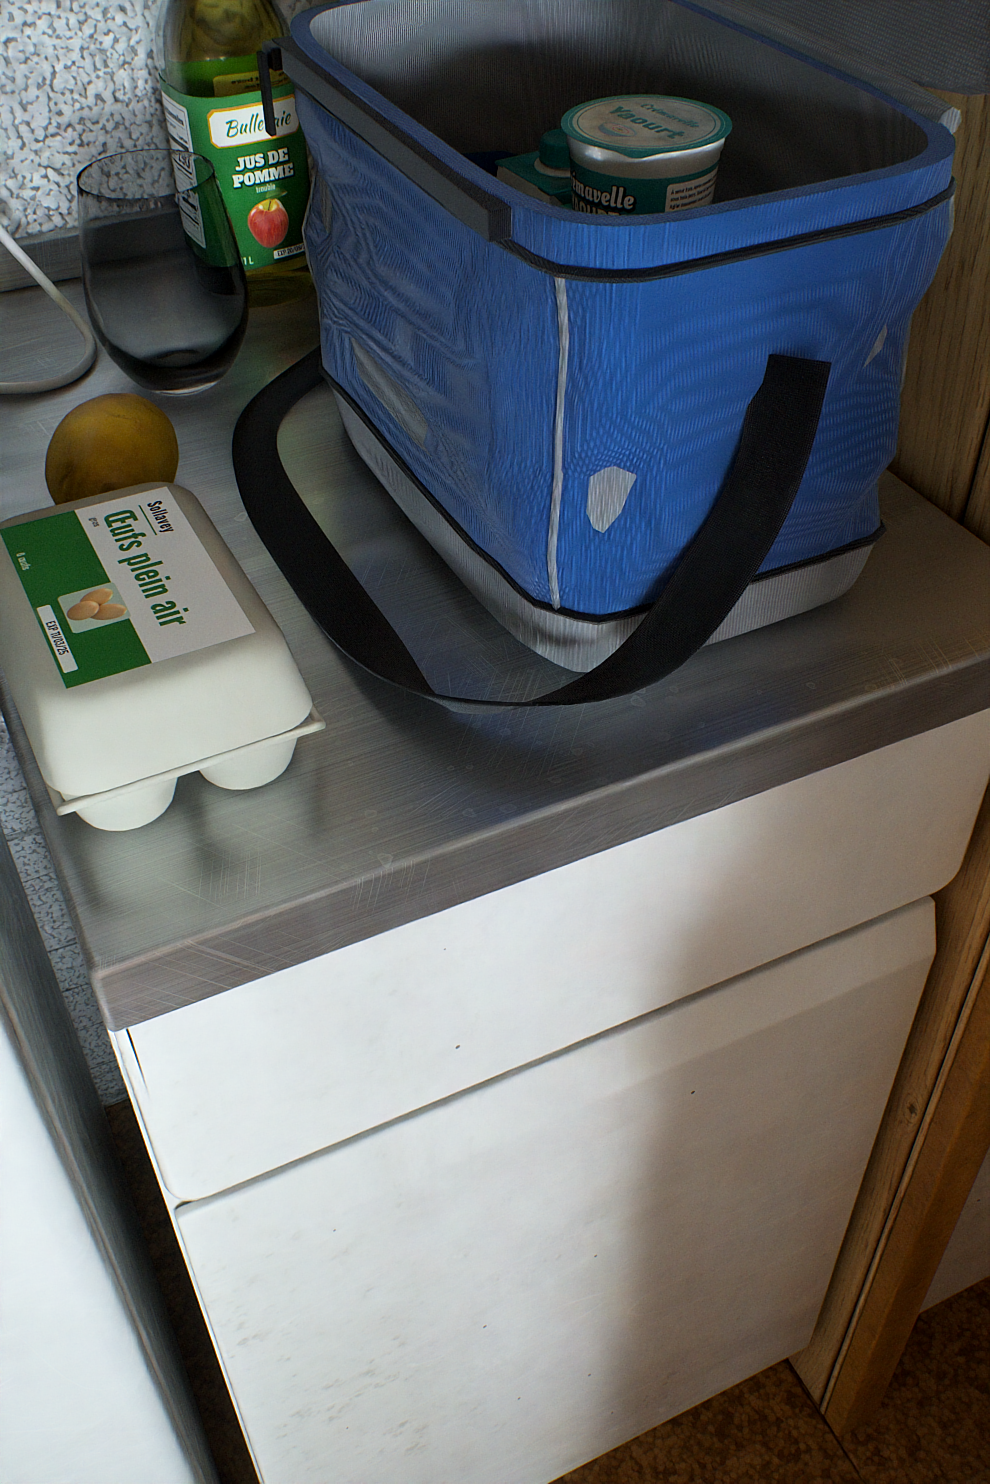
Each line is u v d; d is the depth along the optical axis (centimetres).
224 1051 58.4
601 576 56.2
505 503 55.9
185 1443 81.6
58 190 89.7
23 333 86.5
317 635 63.2
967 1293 132.1
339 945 53.9
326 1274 73.9
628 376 49.5
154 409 68.5
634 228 46.2
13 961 64.2
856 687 59.9
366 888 52.6
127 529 57.2
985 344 65.5
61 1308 55.5
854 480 57.0
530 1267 84.4
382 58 69.0
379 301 61.7
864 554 62.2
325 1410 84.1
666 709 59.0
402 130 53.6
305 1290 74.0
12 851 121.6
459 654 62.0
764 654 61.7
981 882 78.6
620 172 53.8
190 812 54.8
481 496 57.6
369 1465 92.2
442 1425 93.5
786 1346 115.5
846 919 75.1
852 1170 97.8
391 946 59.0
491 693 60.0
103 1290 56.9
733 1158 87.7
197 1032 56.8
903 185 49.6
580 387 50.5
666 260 47.2
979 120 61.7
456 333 54.2
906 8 55.0
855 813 68.8
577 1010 68.7
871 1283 107.2
